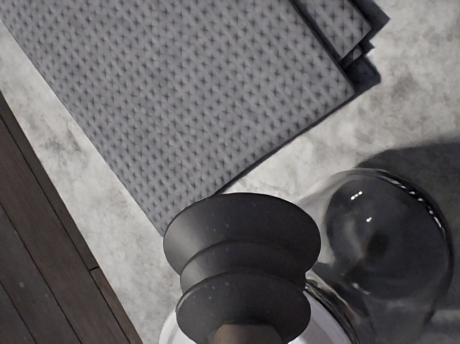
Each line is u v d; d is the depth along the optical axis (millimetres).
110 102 440
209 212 130
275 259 128
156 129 431
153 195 446
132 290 499
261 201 130
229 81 398
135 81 427
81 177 486
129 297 503
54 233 1880
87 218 496
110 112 442
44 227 1889
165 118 426
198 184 429
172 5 399
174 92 417
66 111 473
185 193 435
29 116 490
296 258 135
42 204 1865
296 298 125
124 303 507
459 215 375
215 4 387
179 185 436
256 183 425
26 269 1975
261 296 123
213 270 128
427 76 359
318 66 371
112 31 423
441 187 375
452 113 360
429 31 352
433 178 375
